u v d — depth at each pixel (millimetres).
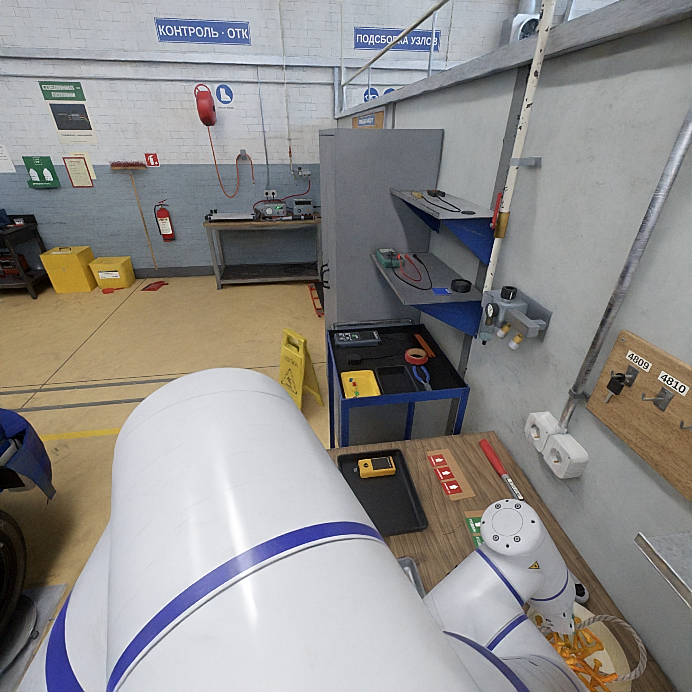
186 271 5059
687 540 386
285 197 4757
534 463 1028
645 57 633
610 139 713
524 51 890
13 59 3698
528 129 952
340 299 1761
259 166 4527
